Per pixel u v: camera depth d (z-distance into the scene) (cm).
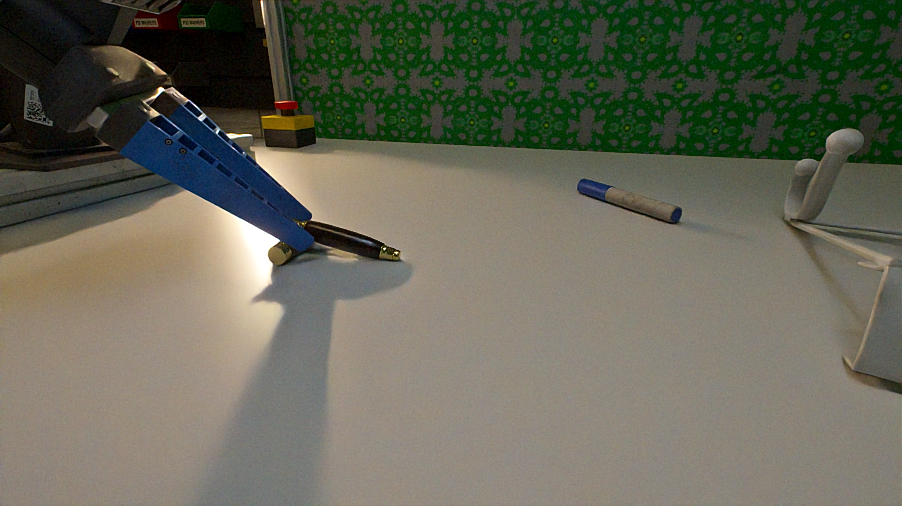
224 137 31.1
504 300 25.2
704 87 71.1
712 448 15.3
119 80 21.9
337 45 83.1
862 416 16.9
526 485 13.7
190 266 29.1
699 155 75.1
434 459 14.6
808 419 16.7
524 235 35.8
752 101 70.3
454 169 61.7
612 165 66.0
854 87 66.6
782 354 20.6
